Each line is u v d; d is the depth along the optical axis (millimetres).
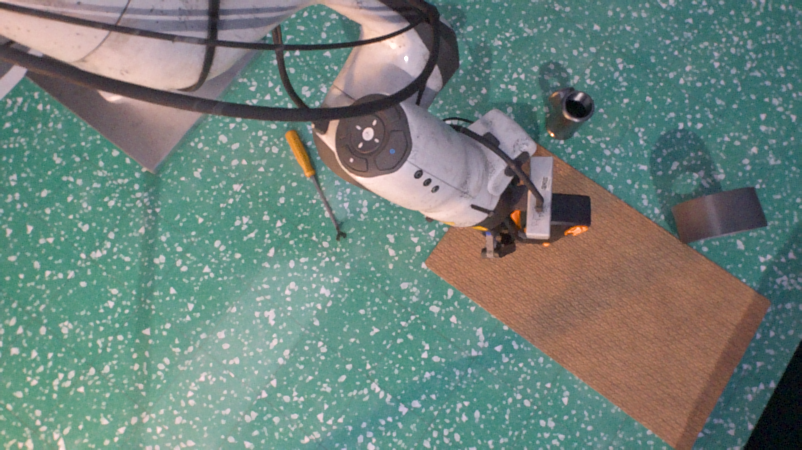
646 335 704
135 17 231
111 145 755
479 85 786
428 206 412
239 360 692
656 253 729
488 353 699
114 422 672
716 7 822
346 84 429
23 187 739
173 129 745
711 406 685
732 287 720
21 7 195
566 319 707
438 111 775
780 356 705
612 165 761
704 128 776
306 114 212
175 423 673
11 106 766
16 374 683
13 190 738
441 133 377
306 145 760
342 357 695
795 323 715
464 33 805
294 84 781
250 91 777
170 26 245
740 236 741
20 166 746
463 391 688
